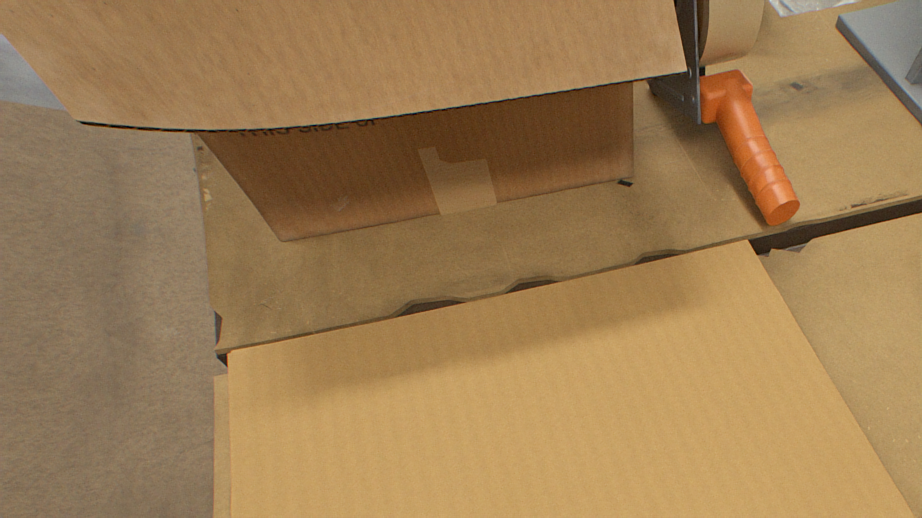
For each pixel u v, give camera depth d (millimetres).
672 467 369
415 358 402
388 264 469
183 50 295
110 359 1452
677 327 426
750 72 625
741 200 526
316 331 435
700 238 500
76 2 289
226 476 375
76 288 1545
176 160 1793
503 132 458
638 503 356
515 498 354
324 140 421
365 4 307
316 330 434
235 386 384
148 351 1469
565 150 488
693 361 411
